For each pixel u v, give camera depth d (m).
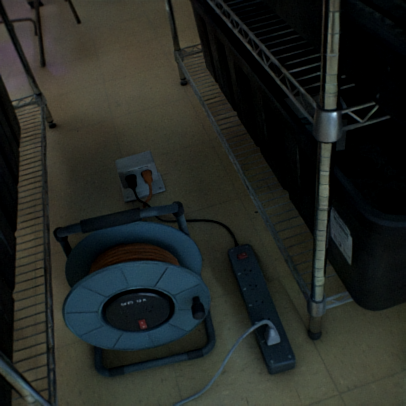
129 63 2.048
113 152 1.580
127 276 0.827
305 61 1.511
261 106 1.032
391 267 0.720
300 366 0.940
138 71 1.979
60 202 1.432
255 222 1.247
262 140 1.139
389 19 0.724
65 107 1.854
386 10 0.732
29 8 2.806
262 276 1.068
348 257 0.799
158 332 0.966
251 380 0.935
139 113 1.734
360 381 0.899
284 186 1.093
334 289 1.059
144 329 0.940
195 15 1.443
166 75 1.915
